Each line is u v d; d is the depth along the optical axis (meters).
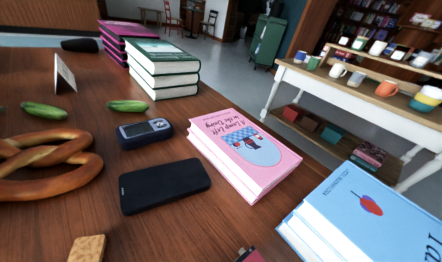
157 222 0.249
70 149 0.284
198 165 0.330
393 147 2.172
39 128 0.348
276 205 0.309
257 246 0.249
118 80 0.575
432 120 0.929
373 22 5.708
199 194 0.298
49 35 3.094
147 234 0.235
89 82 0.529
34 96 0.426
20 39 2.682
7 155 0.268
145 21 5.498
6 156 0.268
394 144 2.242
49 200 0.246
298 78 1.427
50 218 0.229
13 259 0.192
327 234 0.209
